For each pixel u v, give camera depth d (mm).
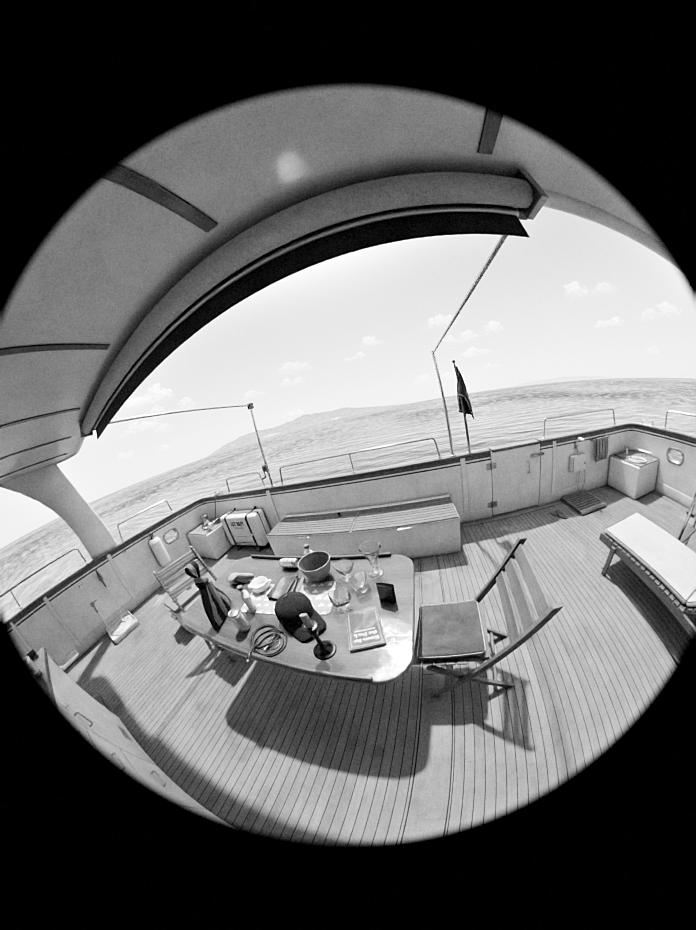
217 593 880
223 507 3305
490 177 125
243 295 428
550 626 831
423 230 299
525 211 176
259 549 2951
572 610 826
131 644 1049
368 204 239
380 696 835
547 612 435
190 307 449
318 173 178
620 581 707
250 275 408
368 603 878
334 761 431
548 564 1336
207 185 122
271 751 466
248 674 1042
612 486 1685
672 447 723
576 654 532
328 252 360
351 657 612
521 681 603
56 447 696
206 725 541
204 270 320
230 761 331
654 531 559
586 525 1463
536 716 349
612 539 866
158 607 1722
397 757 421
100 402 586
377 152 128
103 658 699
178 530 2783
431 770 299
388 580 999
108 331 348
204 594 805
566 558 1274
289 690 928
